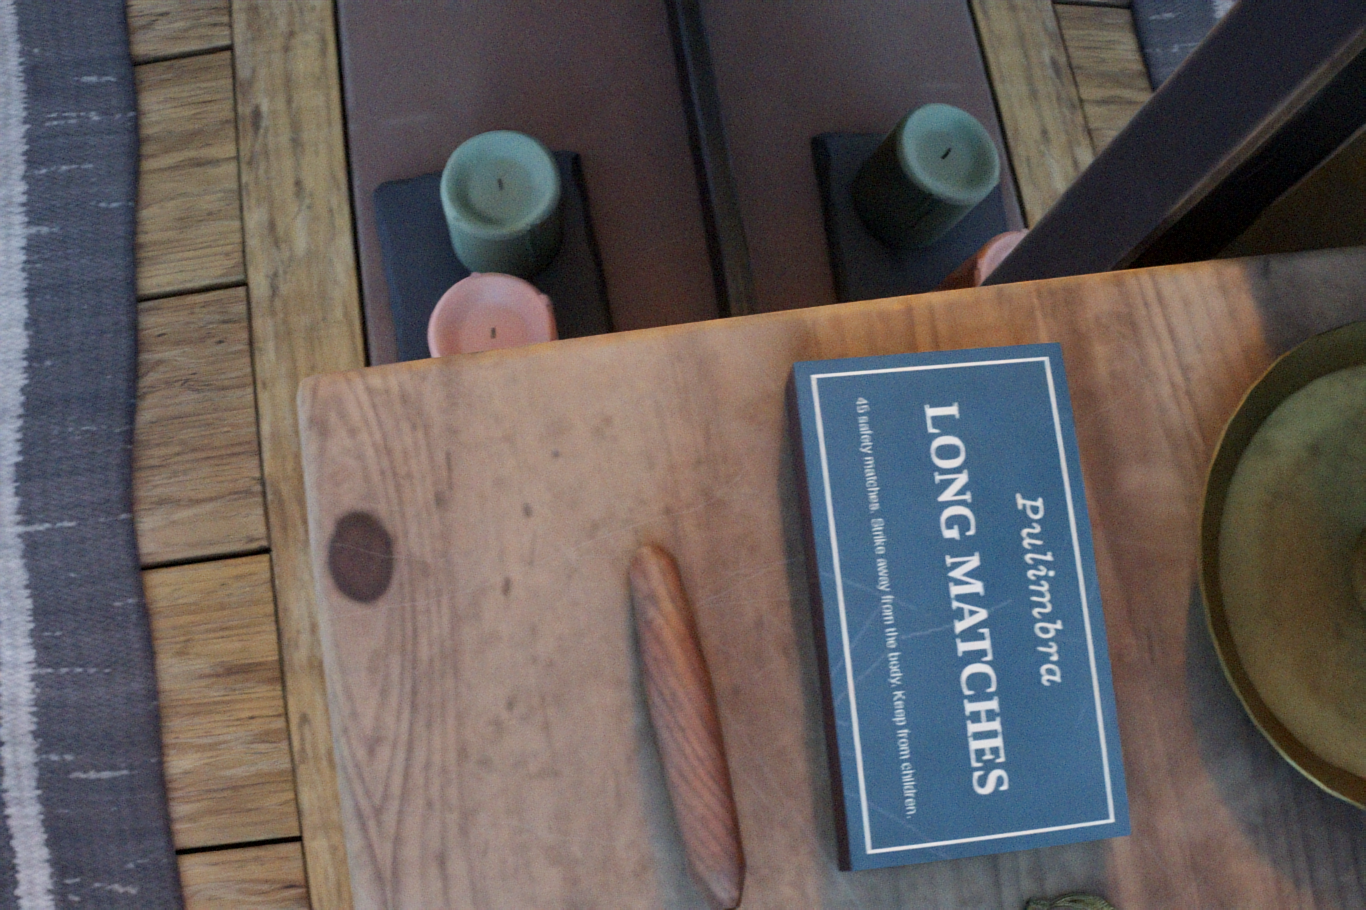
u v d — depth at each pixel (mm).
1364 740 361
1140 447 381
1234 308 390
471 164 914
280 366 964
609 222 990
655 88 1012
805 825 358
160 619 927
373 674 364
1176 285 391
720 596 370
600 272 977
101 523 932
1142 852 358
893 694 346
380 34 1018
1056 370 364
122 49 1007
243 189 991
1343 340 375
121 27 1011
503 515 374
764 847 357
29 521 930
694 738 345
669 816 358
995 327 387
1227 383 385
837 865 356
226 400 959
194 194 990
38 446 942
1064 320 388
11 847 885
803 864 356
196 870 893
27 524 930
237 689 918
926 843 338
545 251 947
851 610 350
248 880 892
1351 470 377
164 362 963
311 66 1012
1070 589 352
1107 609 371
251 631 926
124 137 992
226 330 969
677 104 1010
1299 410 379
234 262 980
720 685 365
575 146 1002
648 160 1000
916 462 358
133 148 991
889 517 355
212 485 946
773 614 369
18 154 987
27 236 974
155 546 937
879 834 339
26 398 949
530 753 361
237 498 945
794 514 375
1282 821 360
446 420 379
